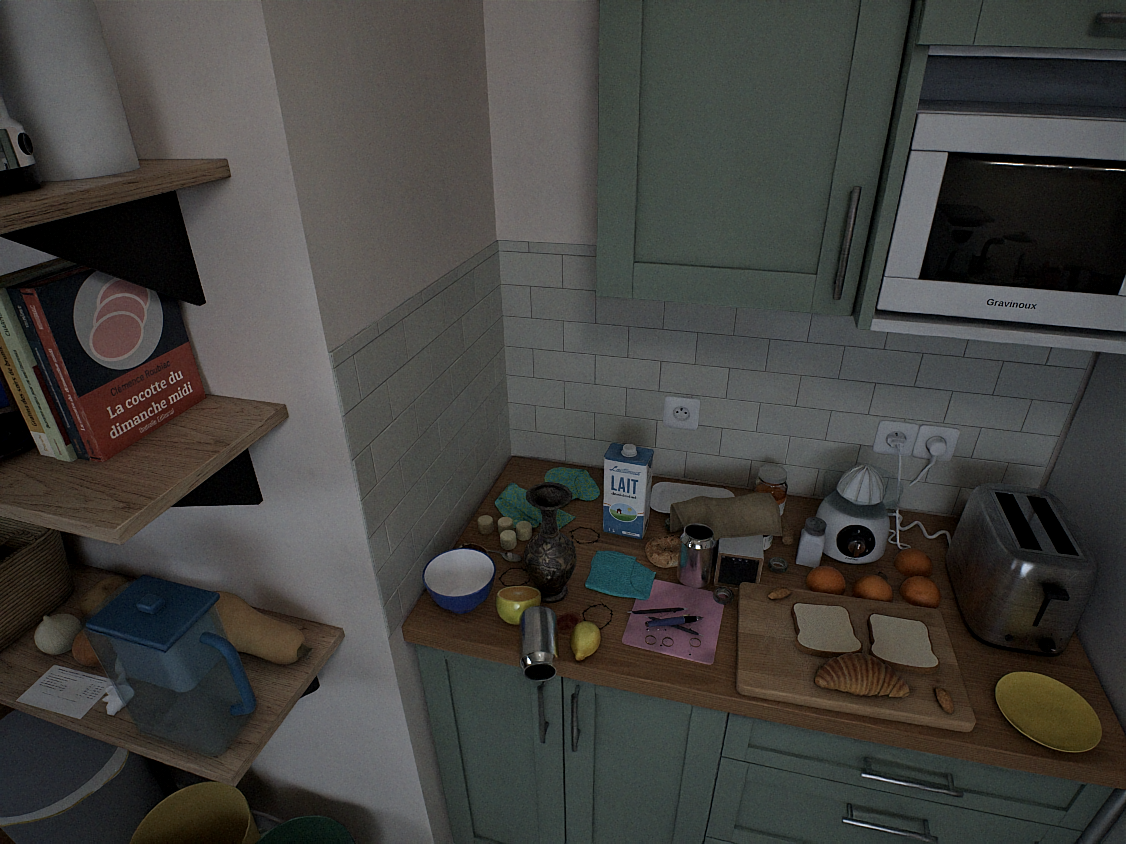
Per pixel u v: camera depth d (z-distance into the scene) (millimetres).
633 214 989
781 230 948
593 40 1186
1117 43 679
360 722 1328
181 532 1183
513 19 1205
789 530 1367
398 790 1425
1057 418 1272
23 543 1275
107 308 797
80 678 1079
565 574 1184
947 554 1284
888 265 872
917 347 1285
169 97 766
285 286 853
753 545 1236
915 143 794
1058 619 1038
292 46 739
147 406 873
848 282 949
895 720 988
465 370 1338
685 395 1477
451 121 1148
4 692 1052
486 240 1372
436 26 1051
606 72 903
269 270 848
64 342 748
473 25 1180
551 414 1601
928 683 1023
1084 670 1058
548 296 1453
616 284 1050
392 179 987
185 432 883
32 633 1168
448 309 1224
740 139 905
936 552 1330
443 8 1065
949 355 1276
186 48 730
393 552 1134
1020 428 1302
